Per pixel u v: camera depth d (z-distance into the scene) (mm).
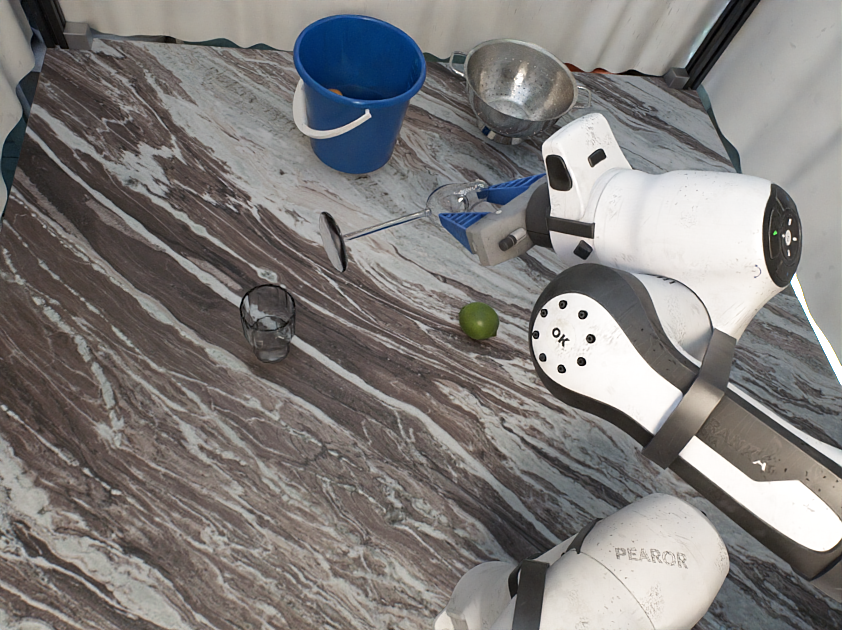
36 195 988
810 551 308
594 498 914
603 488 925
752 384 1076
